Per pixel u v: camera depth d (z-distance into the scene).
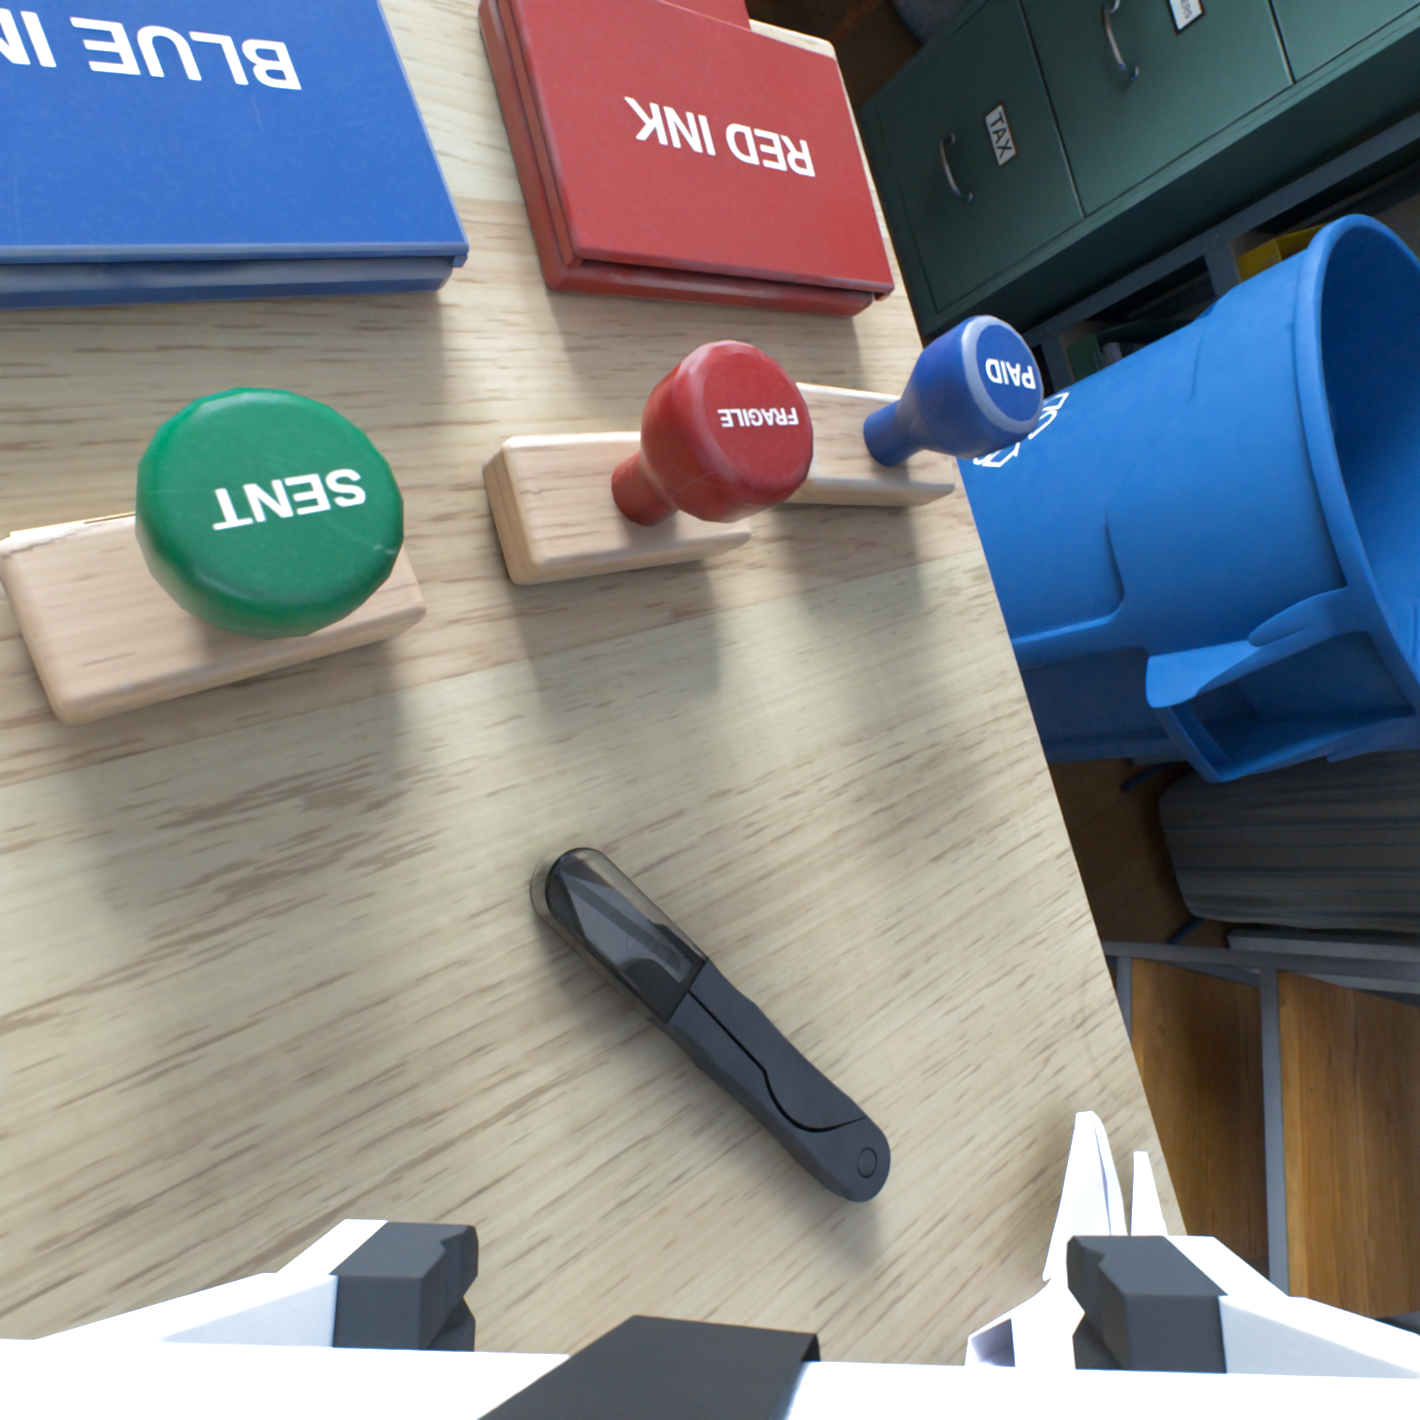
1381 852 1.590
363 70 0.180
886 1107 0.237
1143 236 1.592
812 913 0.234
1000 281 1.639
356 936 0.170
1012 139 1.556
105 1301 0.140
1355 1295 1.201
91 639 0.137
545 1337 0.178
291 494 0.117
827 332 0.275
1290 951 1.957
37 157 0.144
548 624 0.204
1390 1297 1.255
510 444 0.184
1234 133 1.308
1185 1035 1.462
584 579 0.211
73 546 0.137
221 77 0.163
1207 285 1.928
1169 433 0.970
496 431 0.204
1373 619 0.841
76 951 0.145
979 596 0.297
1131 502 0.999
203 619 0.121
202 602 0.114
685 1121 0.203
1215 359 0.953
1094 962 0.299
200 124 0.160
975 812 0.277
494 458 0.188
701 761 0.222
